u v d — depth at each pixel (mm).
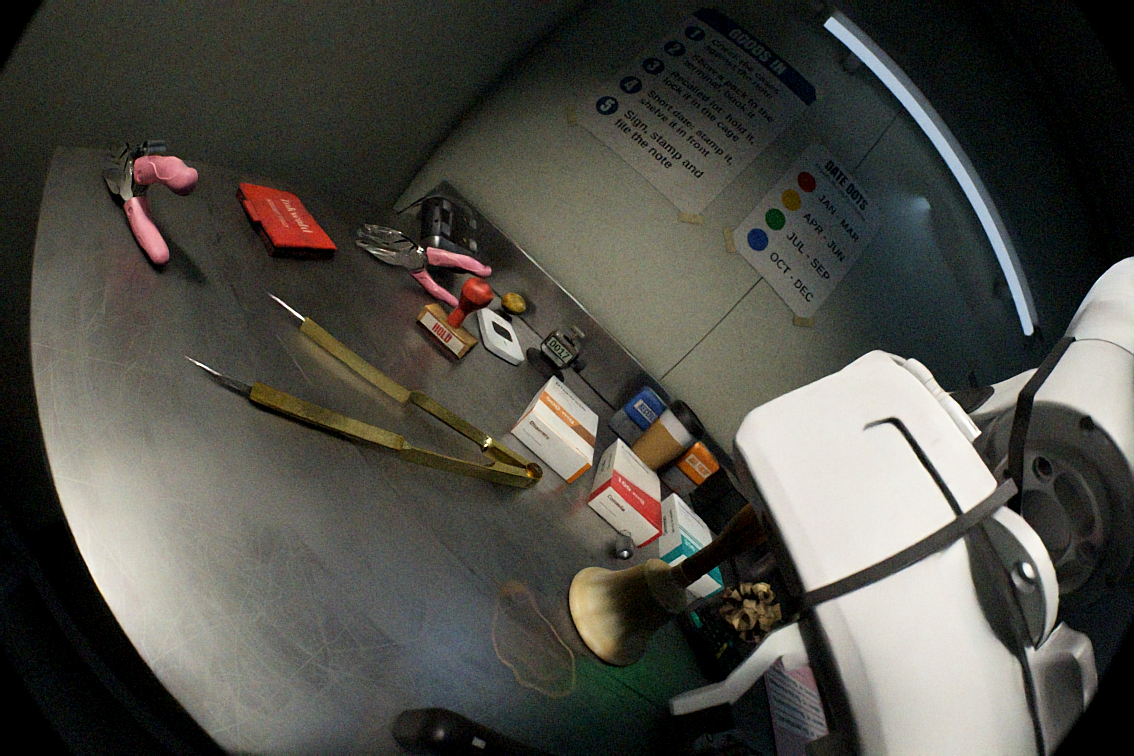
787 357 559
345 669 85
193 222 163
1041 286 330
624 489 326
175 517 73
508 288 615
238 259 189
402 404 238
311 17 212
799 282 530
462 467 221
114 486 54
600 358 606
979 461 53
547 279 599
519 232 616
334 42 267
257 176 275
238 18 142
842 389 96
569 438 326
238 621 68
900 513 63
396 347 282
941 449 64
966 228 403
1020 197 311
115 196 96
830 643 53
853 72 407
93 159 74
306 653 79
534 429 315
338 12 232
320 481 145
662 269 579
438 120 548
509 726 105
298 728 52
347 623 102
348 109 379
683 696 70
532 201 601
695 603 278
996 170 330
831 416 94
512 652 144
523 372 448
